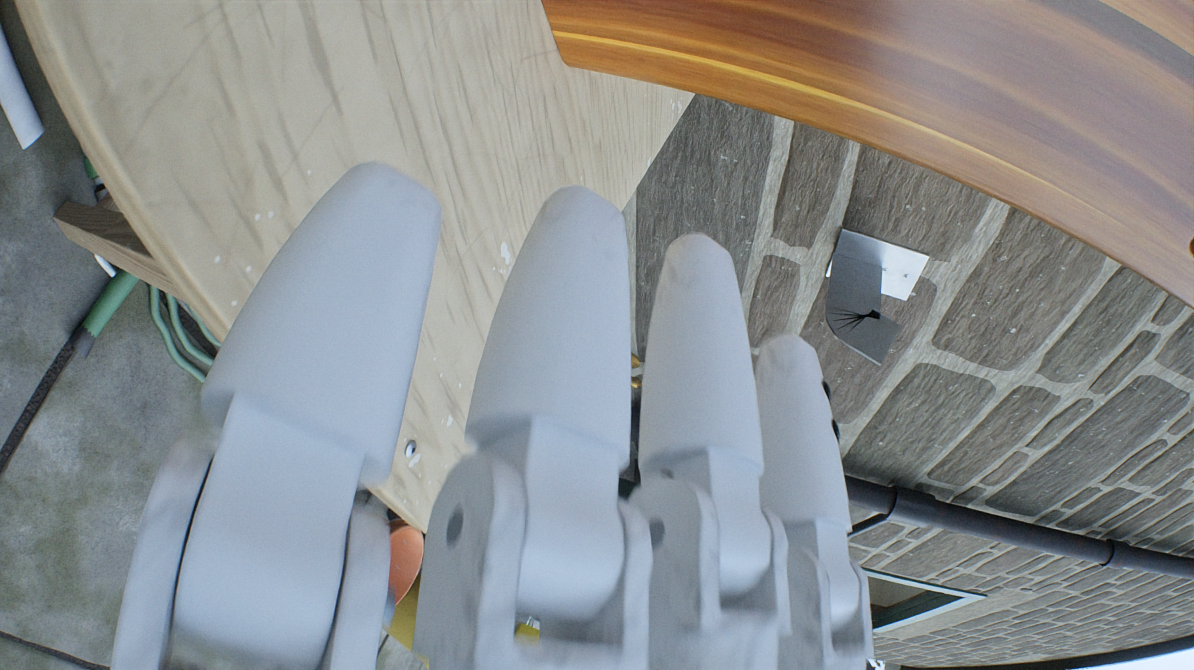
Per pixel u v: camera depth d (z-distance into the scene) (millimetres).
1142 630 1426
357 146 119
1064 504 970
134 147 62
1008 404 822
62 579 441
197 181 78
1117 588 1196
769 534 51
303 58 92
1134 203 125
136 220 73
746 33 156
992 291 671
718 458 52
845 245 729
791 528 61
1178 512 792
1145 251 139
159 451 661
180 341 672
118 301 521
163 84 63
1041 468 910
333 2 93
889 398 950
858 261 737
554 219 52
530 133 203
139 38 54
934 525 1098
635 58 189
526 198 218
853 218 693
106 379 541
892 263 716
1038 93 117
